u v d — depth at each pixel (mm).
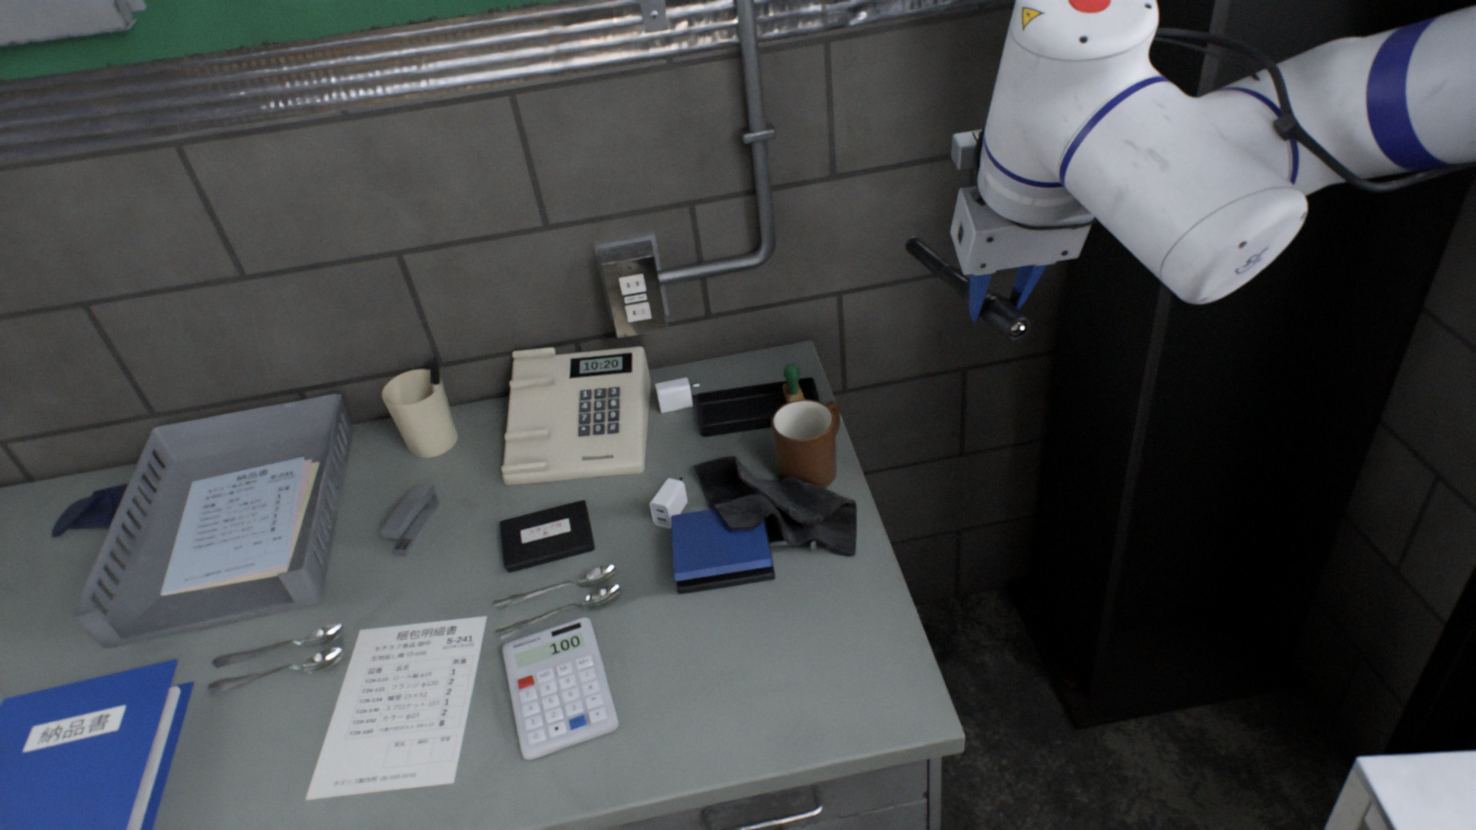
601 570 1279
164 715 1179
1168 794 1748
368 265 1447
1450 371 1389
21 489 1541
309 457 1521
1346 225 1464
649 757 1079
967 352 1717
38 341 1442
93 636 1262
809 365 1570
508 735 1119
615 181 1428
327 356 1526
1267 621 1915
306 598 1286
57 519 1480
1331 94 738
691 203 1467
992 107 833
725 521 1246
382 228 1417
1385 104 704
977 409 1800
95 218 1350
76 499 1510
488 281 1492
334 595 1307
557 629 1197
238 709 1188
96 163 1308
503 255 1470
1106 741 1832
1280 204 688
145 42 1215
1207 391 1620
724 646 1178
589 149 1394
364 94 1305
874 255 1570
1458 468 1408
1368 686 1692
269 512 1433
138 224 1363
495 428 1533
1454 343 1373
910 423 1794
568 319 1552
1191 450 1696
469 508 1404
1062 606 1914
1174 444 1681
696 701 1125
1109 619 1737
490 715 1142
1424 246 1367
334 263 1437
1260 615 1935
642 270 1455
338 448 1470
